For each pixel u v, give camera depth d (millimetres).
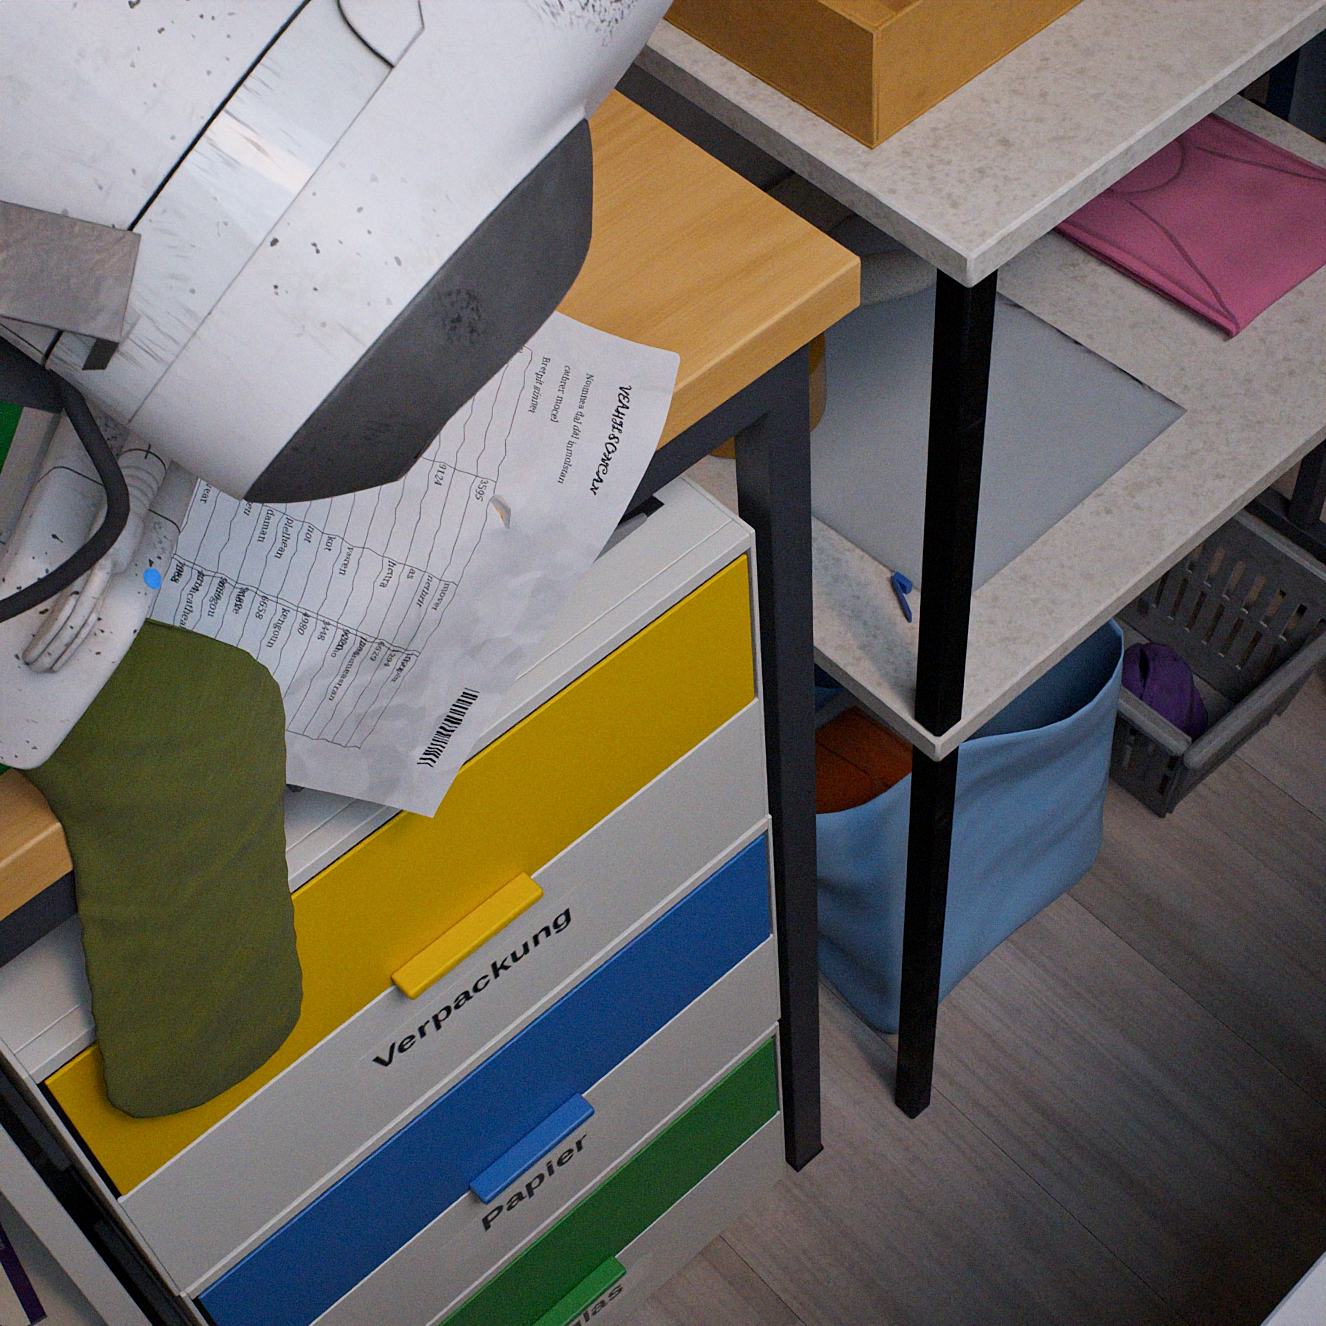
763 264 863
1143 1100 1577
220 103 372
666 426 837
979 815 1544
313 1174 1050
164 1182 956
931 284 1379
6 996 856
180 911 787
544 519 807
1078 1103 1579
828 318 871
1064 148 920
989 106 939
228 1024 858
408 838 923
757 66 955
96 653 520
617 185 897
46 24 363
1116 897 1677
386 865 924
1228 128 1421
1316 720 1760
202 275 376
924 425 1313
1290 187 1382
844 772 1739
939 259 904
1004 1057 1605
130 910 773
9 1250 1144
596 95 460
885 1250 1524
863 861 1425
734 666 1034
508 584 811
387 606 779
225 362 384
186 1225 993
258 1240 1051
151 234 374
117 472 422
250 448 396
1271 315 1346
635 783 1036
